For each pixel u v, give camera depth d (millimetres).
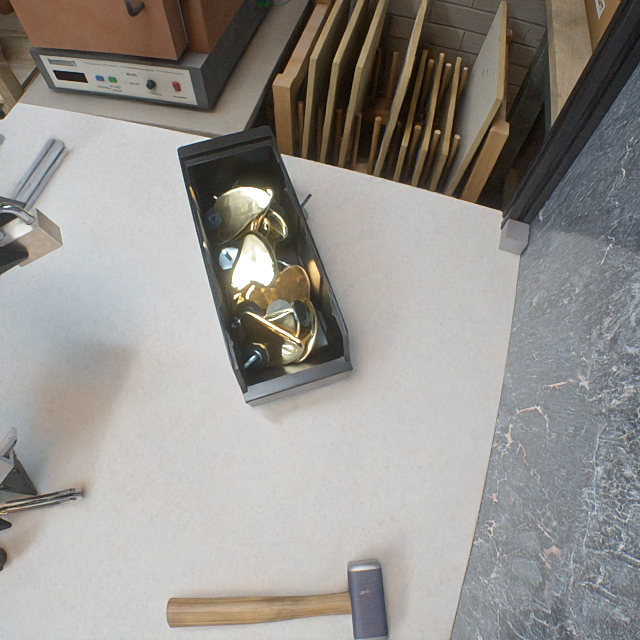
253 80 1112
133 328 668
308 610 505
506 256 737
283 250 720
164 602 524
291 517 573
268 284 647
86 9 821
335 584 542
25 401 617
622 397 337
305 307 630
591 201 496
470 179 1208
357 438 616
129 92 1037
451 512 580
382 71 1487
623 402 334
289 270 662
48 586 521
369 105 1491
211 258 644
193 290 696
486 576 483
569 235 542
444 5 1219
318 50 992
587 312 442
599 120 512
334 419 626
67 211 748
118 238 729
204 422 618
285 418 624
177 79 972
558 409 447
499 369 660
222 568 545
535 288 622
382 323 684
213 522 567
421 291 706
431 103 1222
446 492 590
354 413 630
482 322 689
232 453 603
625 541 275
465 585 534
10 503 539
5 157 797
